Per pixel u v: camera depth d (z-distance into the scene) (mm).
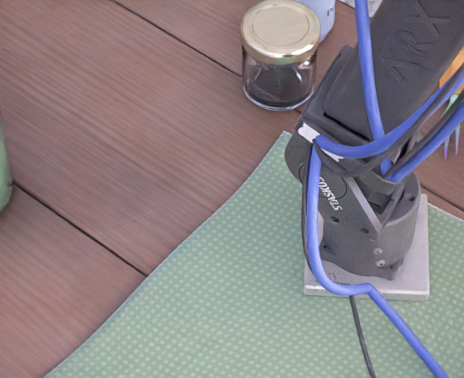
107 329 901
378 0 1082
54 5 1084
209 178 979
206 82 1034
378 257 893
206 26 1069
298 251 938
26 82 1036
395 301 913
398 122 780
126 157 992
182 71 1041
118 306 915
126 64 1046
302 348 892
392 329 900
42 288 924
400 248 895
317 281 908
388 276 905
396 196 858
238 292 918
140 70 1042
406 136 669
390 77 754
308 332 900
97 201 968
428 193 970
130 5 1083
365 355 878
